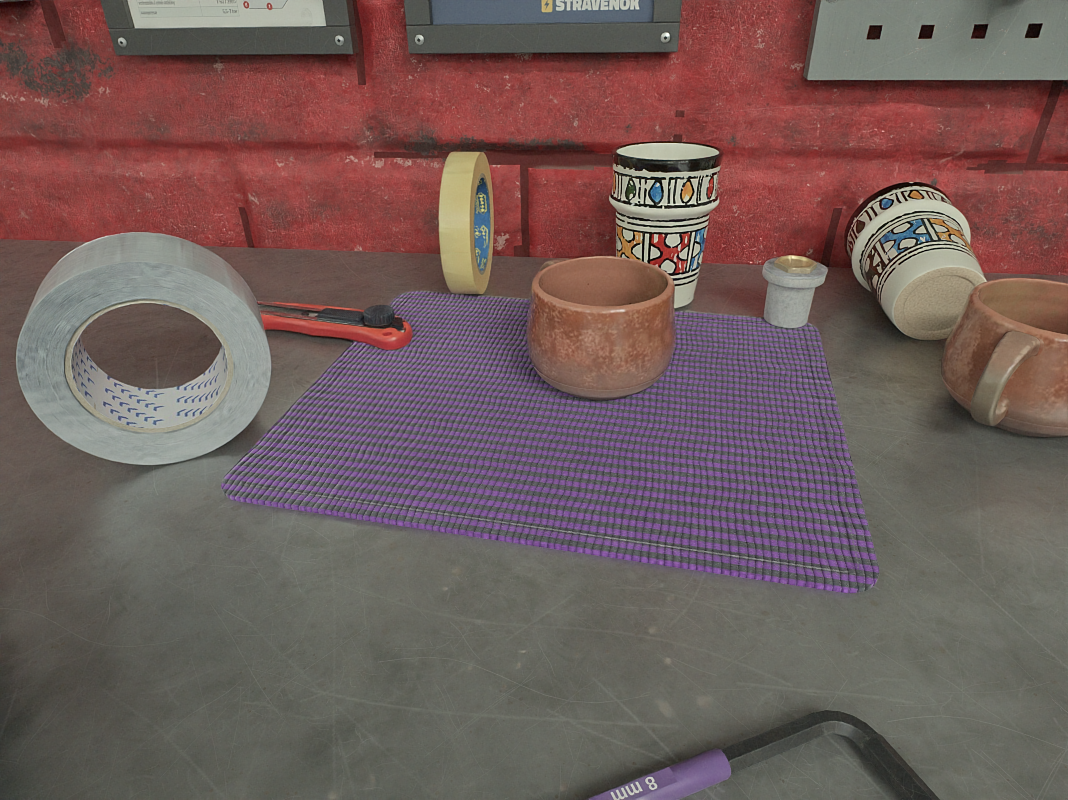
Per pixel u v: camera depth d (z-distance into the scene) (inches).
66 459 16.75
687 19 23.84
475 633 12.17
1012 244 25.57
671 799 9.46
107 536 14.44
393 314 21.28
